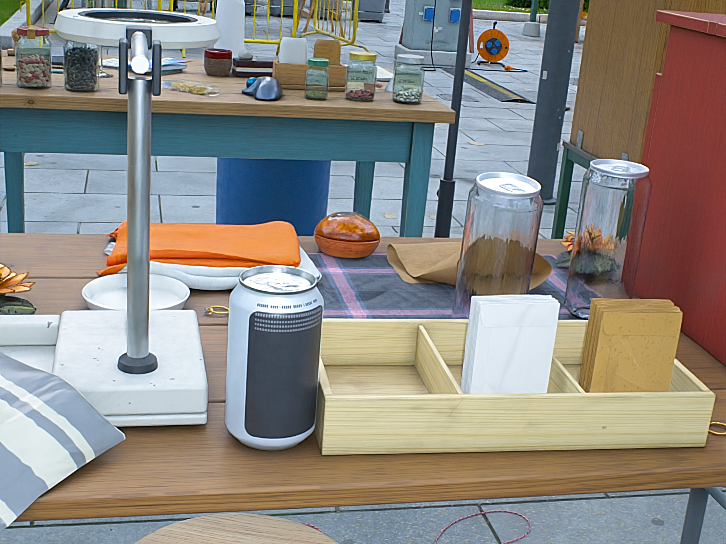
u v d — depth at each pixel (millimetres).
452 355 876
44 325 825
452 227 4090
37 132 2152
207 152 2244
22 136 2149
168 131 2210
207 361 858
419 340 855
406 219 2389
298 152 2288
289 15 12093
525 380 784
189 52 8366
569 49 4360
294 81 2399
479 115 6600
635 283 1101
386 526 2030
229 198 3091
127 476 676
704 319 968
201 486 672
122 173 4491
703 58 971
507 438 745
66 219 3789
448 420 731
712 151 955
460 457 736
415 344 866
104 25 802
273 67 2411
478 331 759
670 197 1030
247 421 710
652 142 1066
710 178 959
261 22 11079
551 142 4483
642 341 771
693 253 987
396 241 1222
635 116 2648
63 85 2218
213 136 2235
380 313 990
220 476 685
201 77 2466
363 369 855
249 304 686
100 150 2193
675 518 2141
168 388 729
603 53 2828
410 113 2266
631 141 2670
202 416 742
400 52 8853
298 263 1042
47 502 645
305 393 712
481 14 13643
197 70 2566
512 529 2055
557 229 3135
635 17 2648
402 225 2416
